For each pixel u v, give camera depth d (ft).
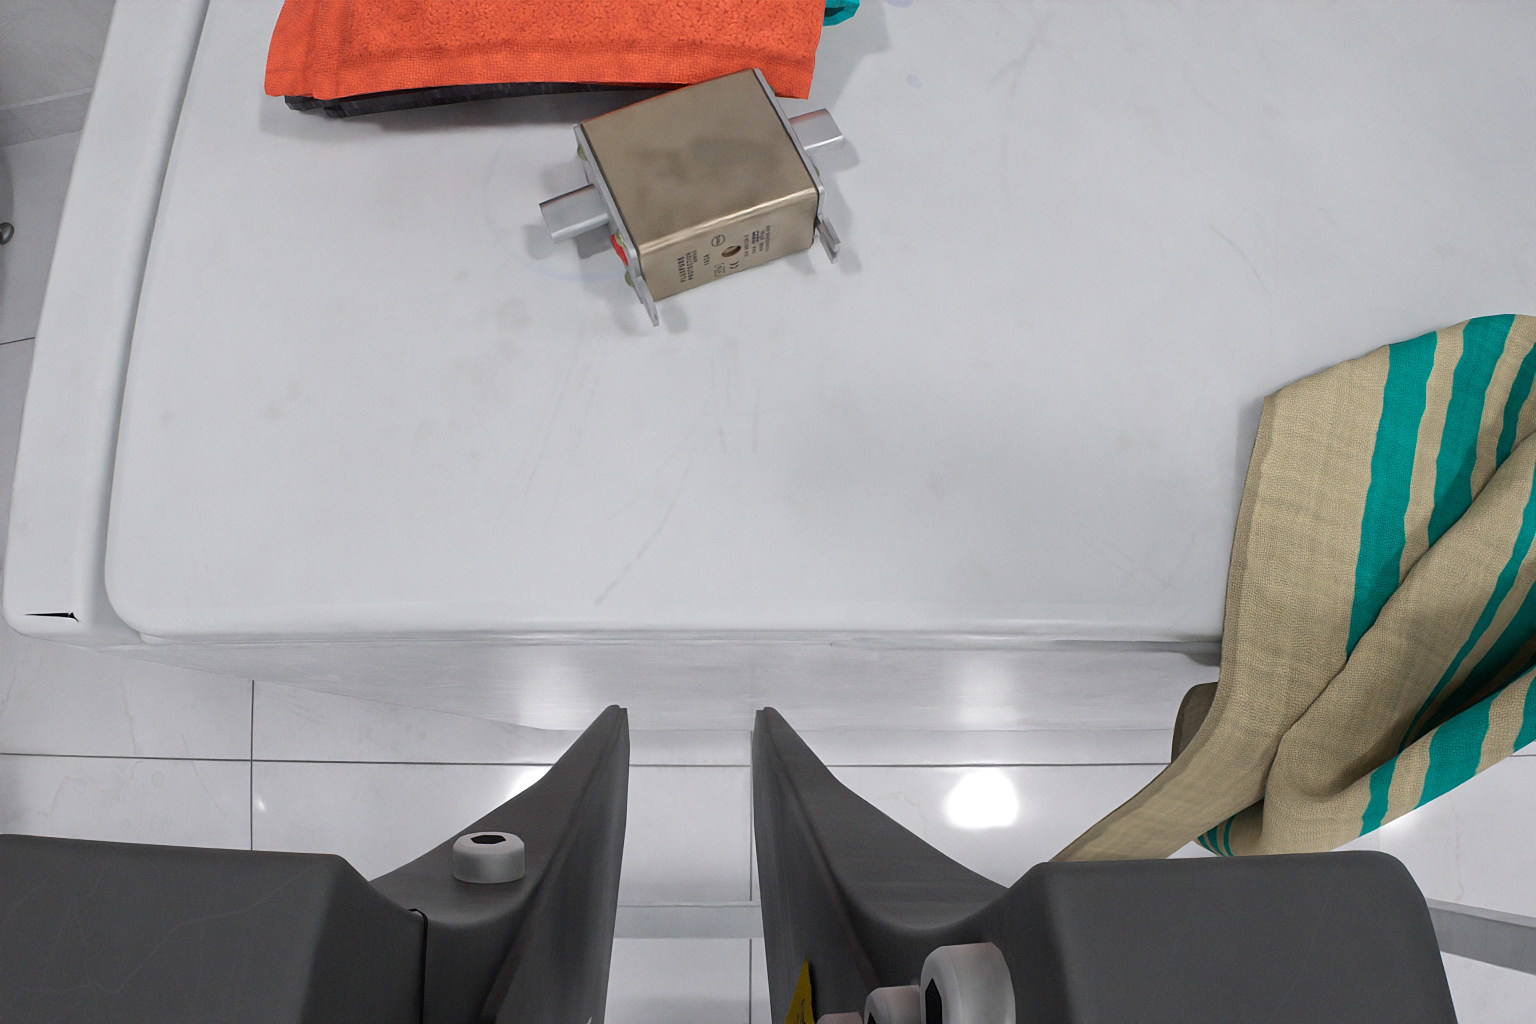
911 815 3.849
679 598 0.831
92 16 3.354
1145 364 0.836
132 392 0.851
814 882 0.303
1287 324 0.837
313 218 0.857
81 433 0.850
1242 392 0.834
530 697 1.814
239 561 0.840
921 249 0.845
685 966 3.832
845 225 0.847
